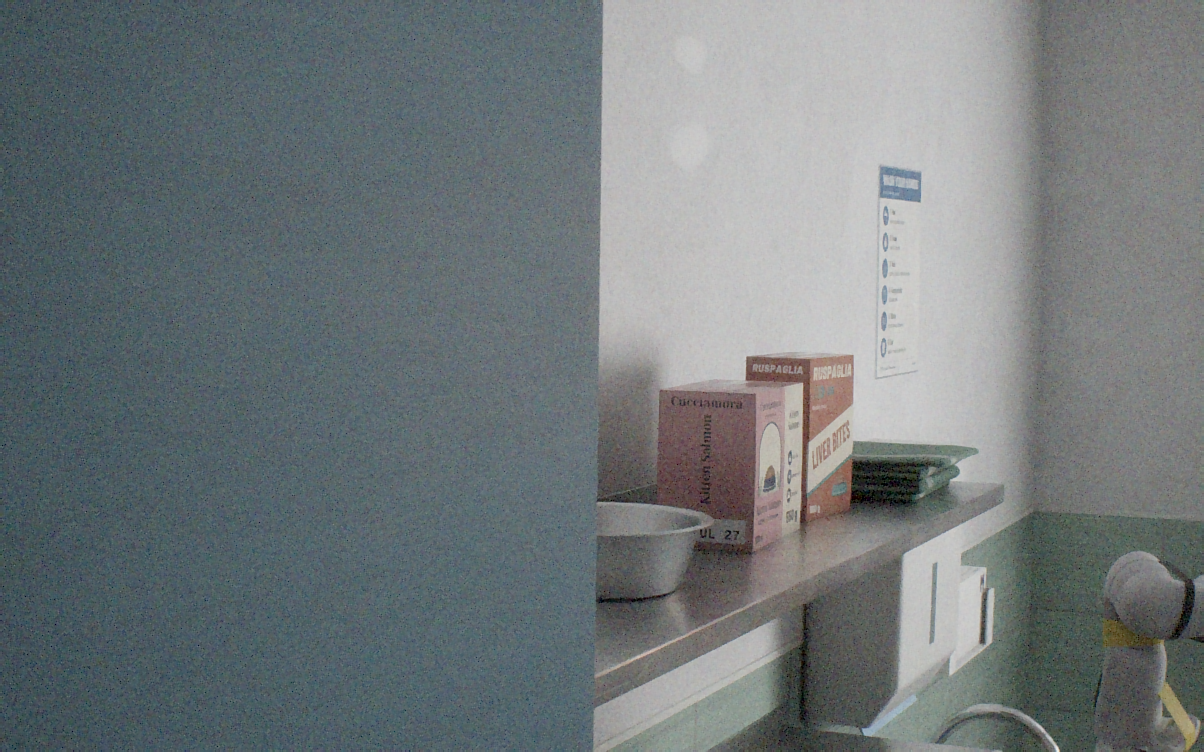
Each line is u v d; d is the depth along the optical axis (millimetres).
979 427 3006
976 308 2956
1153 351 3309
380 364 719
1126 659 1857
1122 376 3338
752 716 2097
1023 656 3422
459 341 774
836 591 2215
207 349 620
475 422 789
